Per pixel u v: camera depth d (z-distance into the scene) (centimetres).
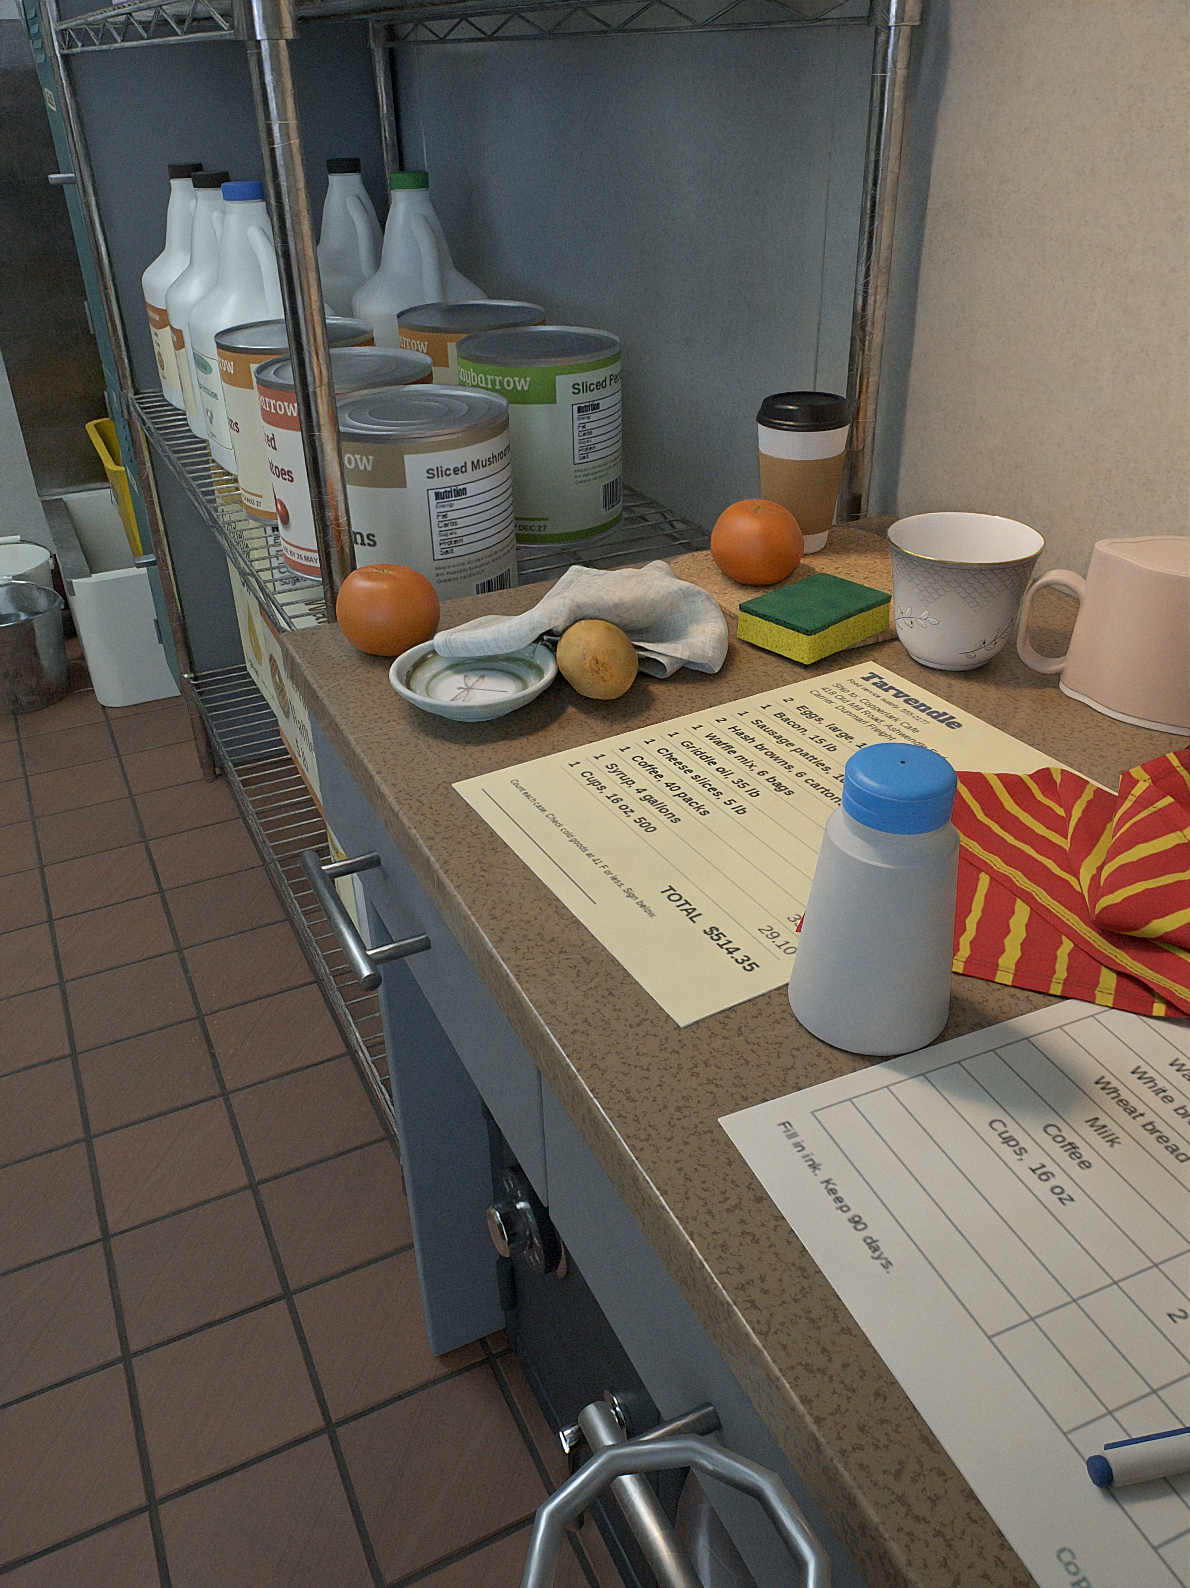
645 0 111.4
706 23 104.1
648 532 144.7
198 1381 117.7
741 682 73.7
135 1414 115.2
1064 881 55.1
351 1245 130.7
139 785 214.9
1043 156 80.6
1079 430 83.3
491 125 157.0
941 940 44.6
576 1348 97.2
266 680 191.9
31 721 236.8
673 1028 47.9
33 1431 113.8
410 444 90.8
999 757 65.1
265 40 68.3
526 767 65.3
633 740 67.6
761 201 109.4
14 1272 129.1
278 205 72.6
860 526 97.0
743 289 115.2
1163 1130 42.7
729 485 125.8
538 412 113.7
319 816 204.7
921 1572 30.7
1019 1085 44.7
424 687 72.0
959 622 71.3
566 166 141.2
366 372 110.0
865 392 96.1
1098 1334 36.0
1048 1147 42.1
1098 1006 48.2
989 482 92.2
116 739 229.8
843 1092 44.6
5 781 217.7
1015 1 79.7
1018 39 80.2
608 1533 101.6
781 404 85.1
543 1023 48.3
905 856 42.7
